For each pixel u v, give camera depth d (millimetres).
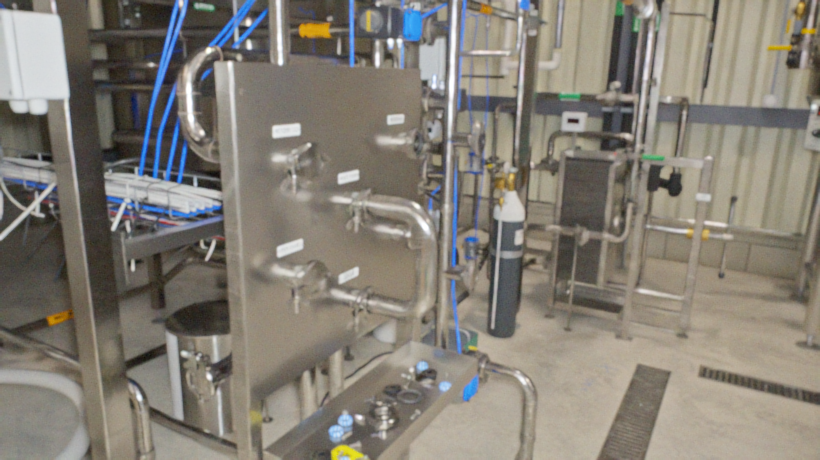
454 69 1467
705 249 3980
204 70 1011
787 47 2645
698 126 3947
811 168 3703
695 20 3859
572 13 4219
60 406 2176
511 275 2738
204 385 990
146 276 3547
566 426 2128
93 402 995
